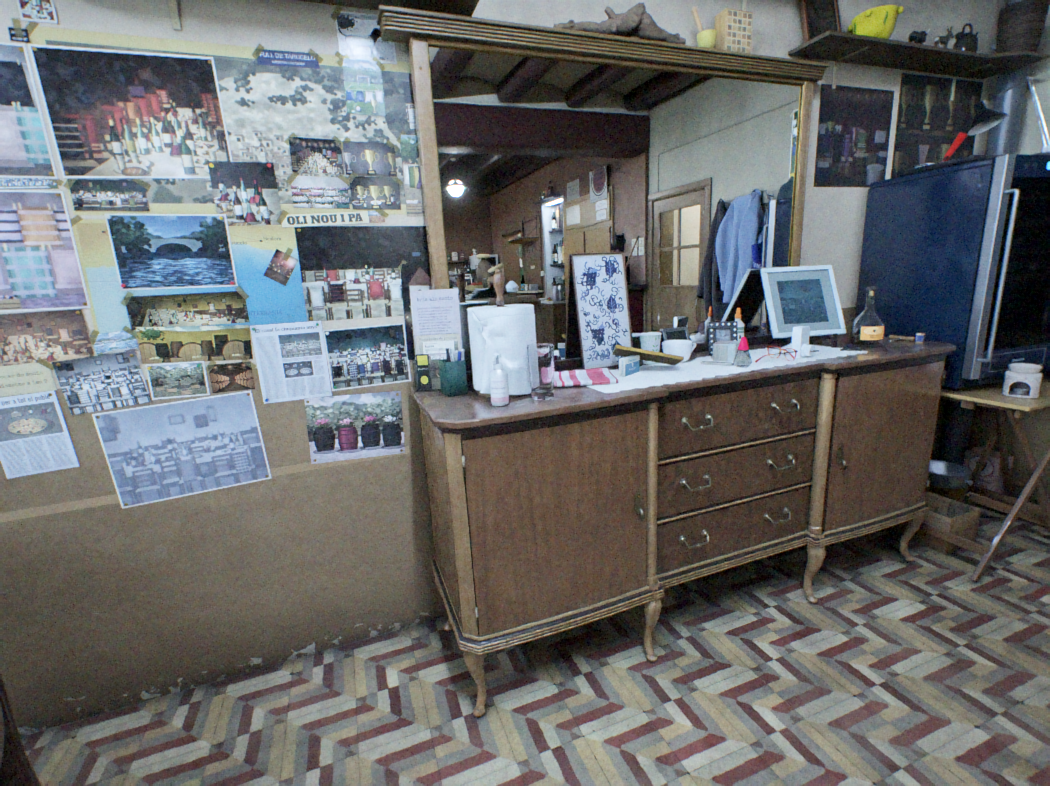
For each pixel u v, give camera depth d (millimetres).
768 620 1796
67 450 1386
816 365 1650
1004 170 1717
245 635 1663
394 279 1601
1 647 1426
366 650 1761
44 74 1217
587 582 1471
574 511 1403
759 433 1654
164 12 1273
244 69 1354
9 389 1315
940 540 2133
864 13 1905
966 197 1836
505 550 1354
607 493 1433
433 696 1550
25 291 1286
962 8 2219
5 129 1212
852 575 2024
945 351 1814
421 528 1809
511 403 1358
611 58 1633
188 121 1333
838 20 1947
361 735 1429
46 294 1302
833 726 1375
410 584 1838
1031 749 1281
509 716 1464
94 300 1341
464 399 1434
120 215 1322
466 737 1405
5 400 1316
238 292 1454
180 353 1434
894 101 2189
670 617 1841
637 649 1694
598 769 1293
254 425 1542
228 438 1524
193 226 1383
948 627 1714
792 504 1781
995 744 1299
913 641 1661
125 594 1511
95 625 1500
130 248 1344
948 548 2119
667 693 1512
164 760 1387
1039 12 2060
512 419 1254
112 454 1426
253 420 1538
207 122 1348
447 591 1601
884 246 2156
